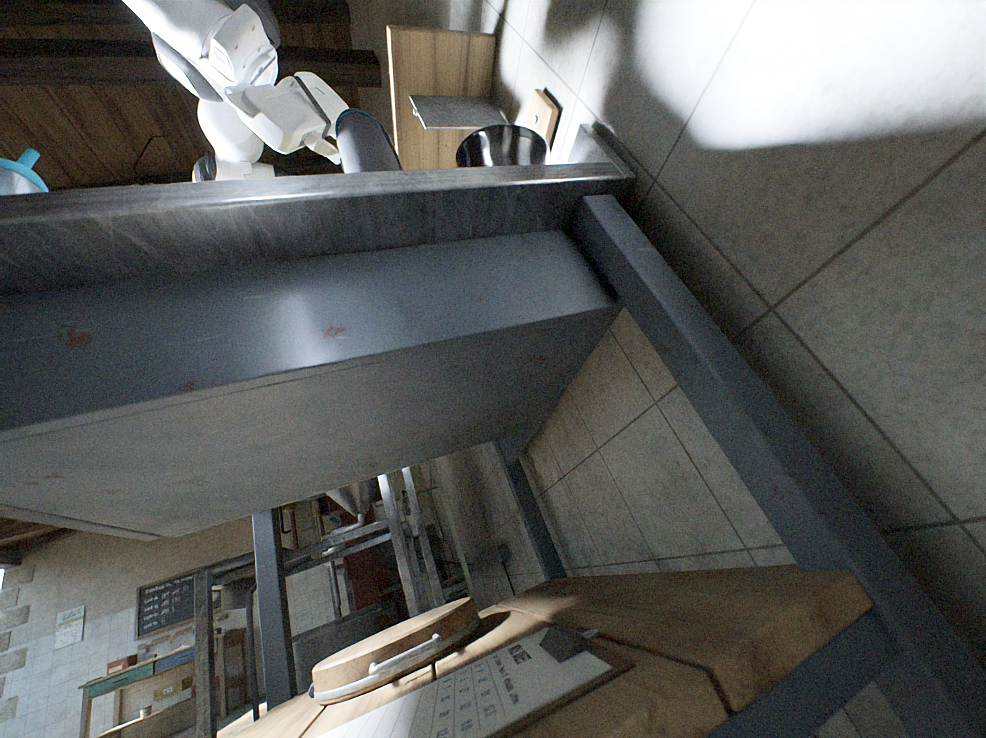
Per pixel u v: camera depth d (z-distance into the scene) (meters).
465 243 0.413
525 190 0.389
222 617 4.776
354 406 0.384
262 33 0.446
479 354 0.386
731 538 0.427
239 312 0.316
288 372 0.296
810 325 0.300
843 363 0.284
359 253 0.377
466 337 0.348
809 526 0.266
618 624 0.342
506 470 0.998
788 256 0.303
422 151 0.775
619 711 0.196
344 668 0.498
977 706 0.210
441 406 0.466
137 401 0.263
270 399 0.319
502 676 0.316
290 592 5.070
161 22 0.432
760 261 0.325
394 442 0.514
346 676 0.494
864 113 0.239
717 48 0.315
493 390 0.482
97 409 0.255
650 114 0.395
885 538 0.283
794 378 0.321
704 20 0.319
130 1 0.424
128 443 0.298
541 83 0.564
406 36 0.601
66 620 4.478
